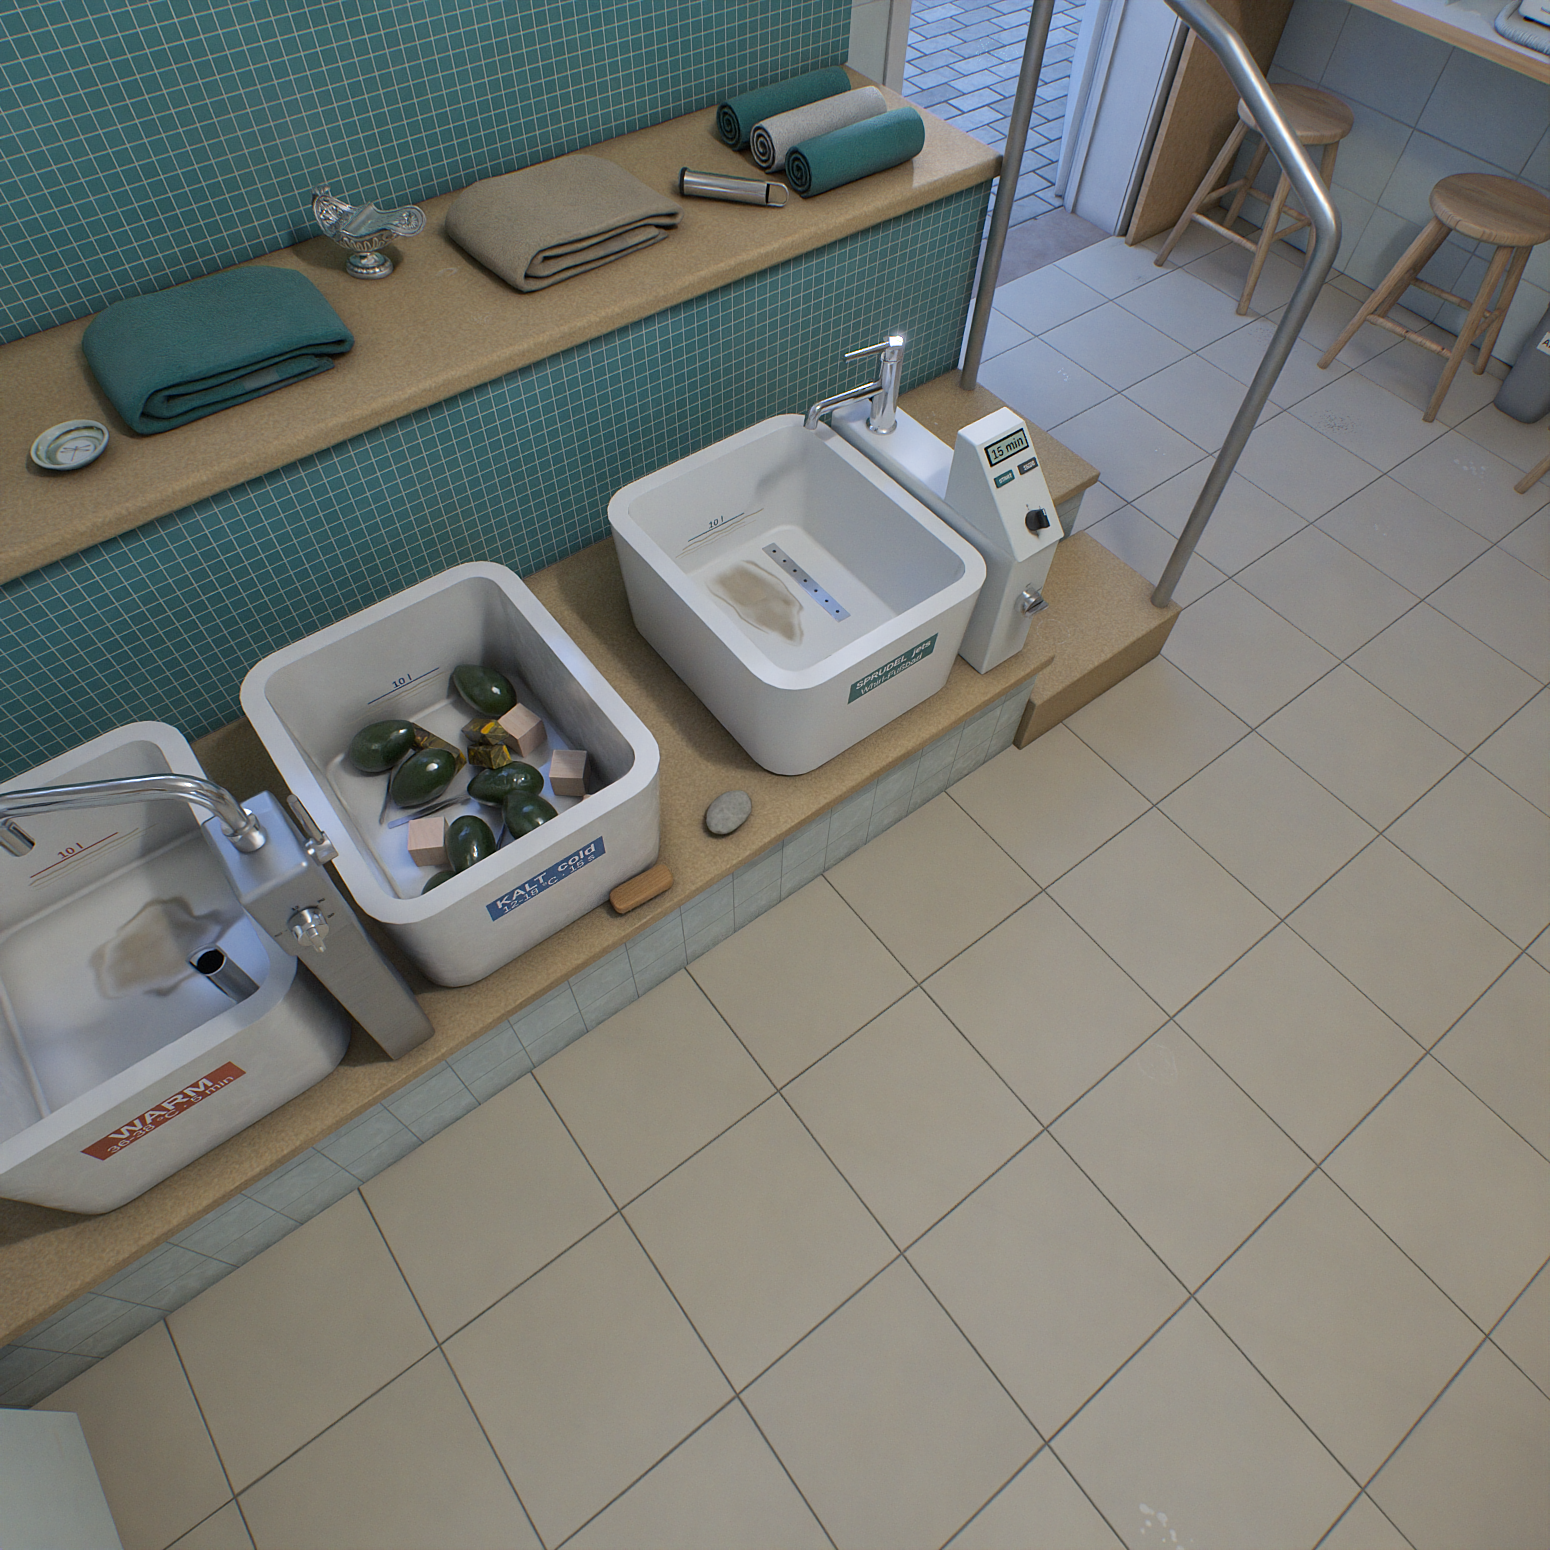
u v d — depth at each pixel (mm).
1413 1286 1490
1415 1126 1620
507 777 1478
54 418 1376
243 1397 1391
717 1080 1646
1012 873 1863
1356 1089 1652
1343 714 2078
